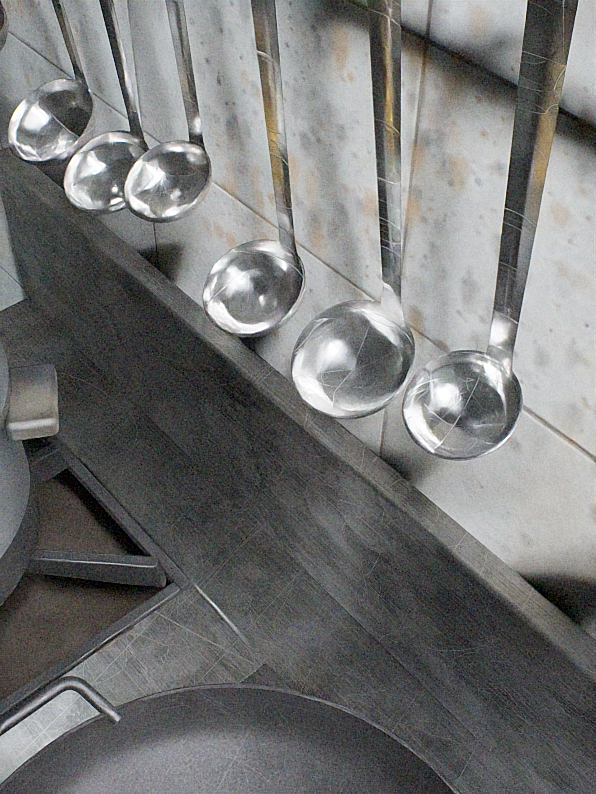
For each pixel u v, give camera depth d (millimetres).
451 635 774
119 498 994
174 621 902
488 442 547
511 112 519
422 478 765
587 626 691
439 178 586
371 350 655
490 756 820
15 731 830
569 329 564
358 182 647
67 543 1228
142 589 1185
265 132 702
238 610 910
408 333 628
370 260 679
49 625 1151
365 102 604
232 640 889
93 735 700
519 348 605
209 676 866
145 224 926
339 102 623
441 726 837
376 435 787
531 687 718
